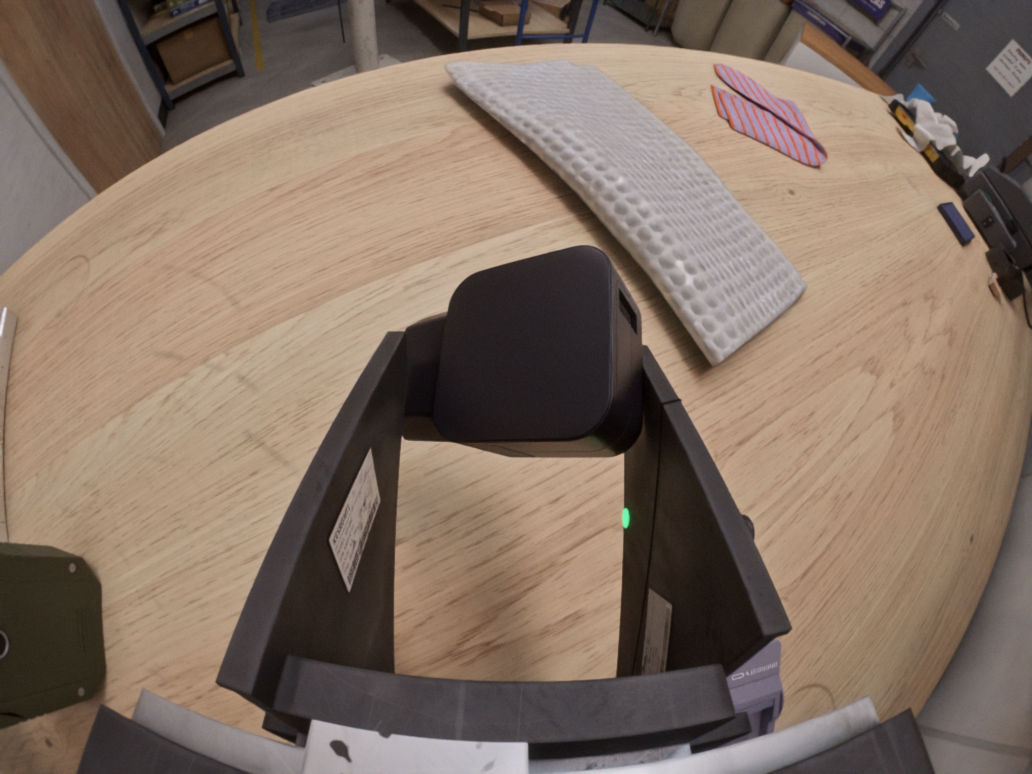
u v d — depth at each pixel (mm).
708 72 349
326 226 205
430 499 171
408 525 166
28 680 57
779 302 228
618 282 75
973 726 113
